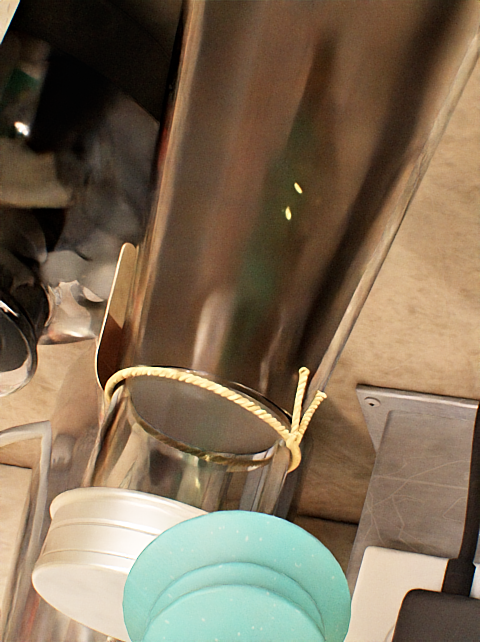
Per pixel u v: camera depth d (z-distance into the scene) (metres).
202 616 0.208
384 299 0.588
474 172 0.503
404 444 0.646
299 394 0.306
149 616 0.217
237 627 0.208
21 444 0.820
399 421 0.652
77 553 0.283
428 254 0.553
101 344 0.323
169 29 0.483
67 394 0.662
